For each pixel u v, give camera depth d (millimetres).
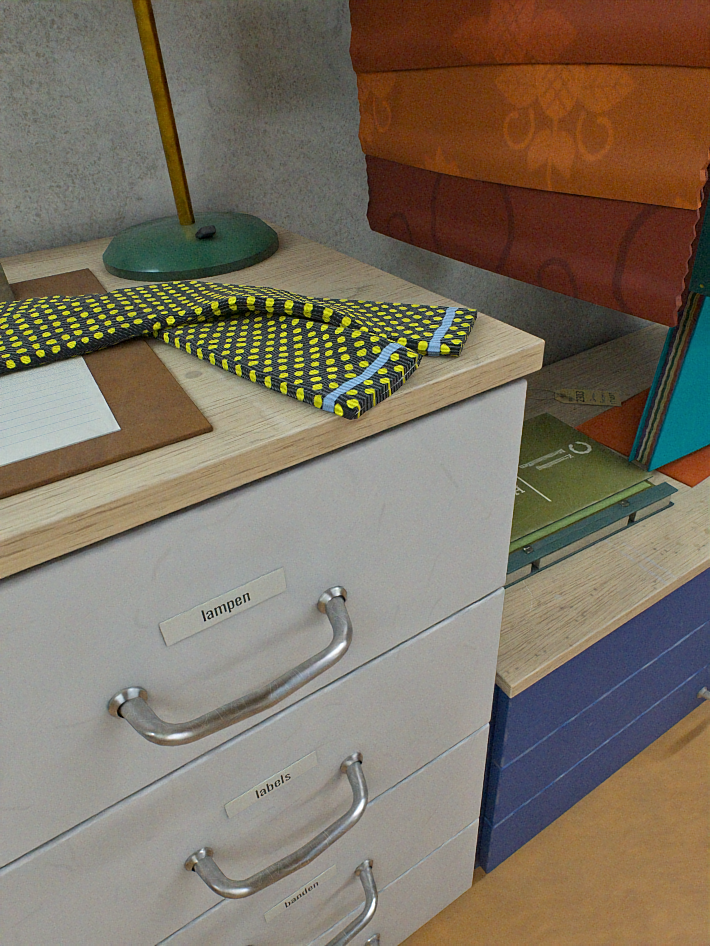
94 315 404
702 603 780
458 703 552
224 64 630
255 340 382
